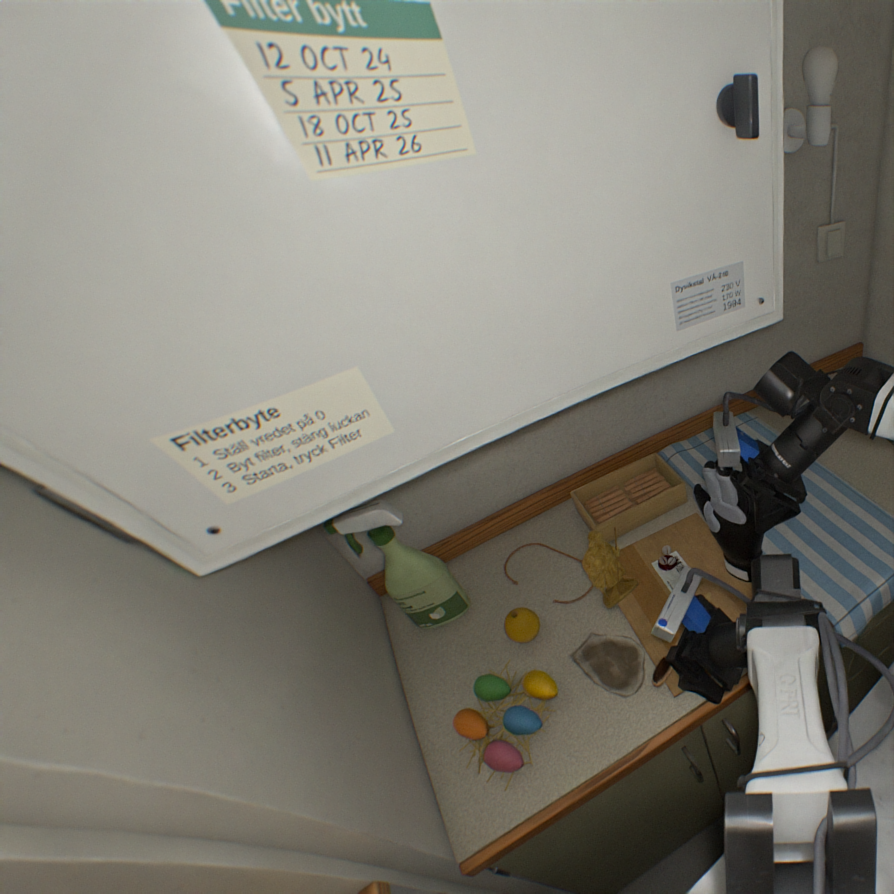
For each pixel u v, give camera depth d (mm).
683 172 394
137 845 281
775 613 468
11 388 237
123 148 218
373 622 749
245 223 251
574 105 317
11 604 260
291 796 360
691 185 405
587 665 740
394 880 469
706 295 481
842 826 267
